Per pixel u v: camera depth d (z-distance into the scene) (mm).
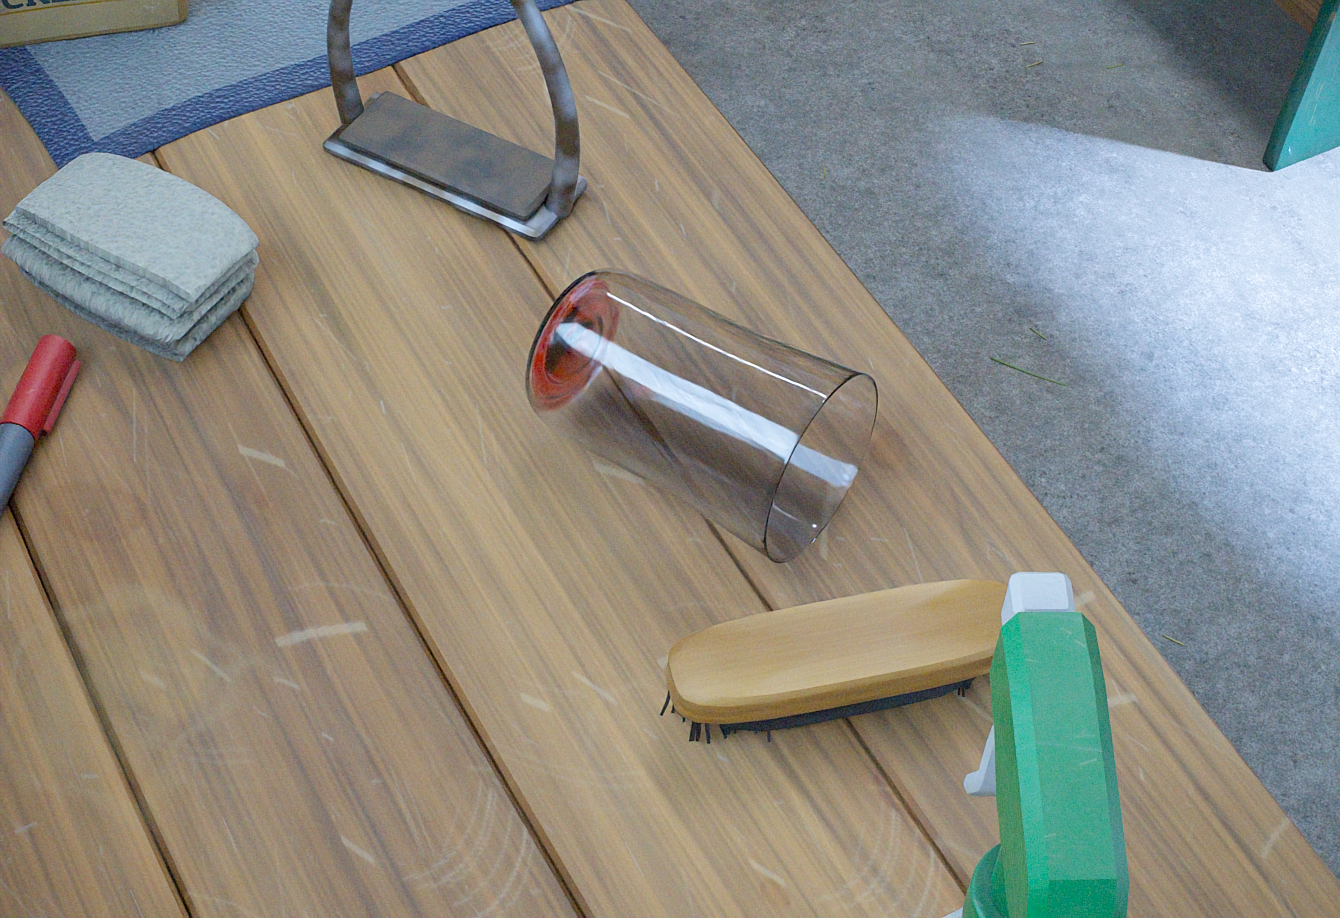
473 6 1052
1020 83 2403
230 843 759
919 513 863
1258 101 2403
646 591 835
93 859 753
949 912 751
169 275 881
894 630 784
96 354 904
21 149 984
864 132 2341
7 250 915
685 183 978
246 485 862
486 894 751
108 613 820
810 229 962
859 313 930
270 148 986
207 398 890
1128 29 2474
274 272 936
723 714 769
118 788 772
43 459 867
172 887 748
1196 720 804
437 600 829
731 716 770
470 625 823
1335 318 2190
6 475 842
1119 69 2426
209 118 997
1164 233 2259
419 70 1023
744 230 960
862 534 855
